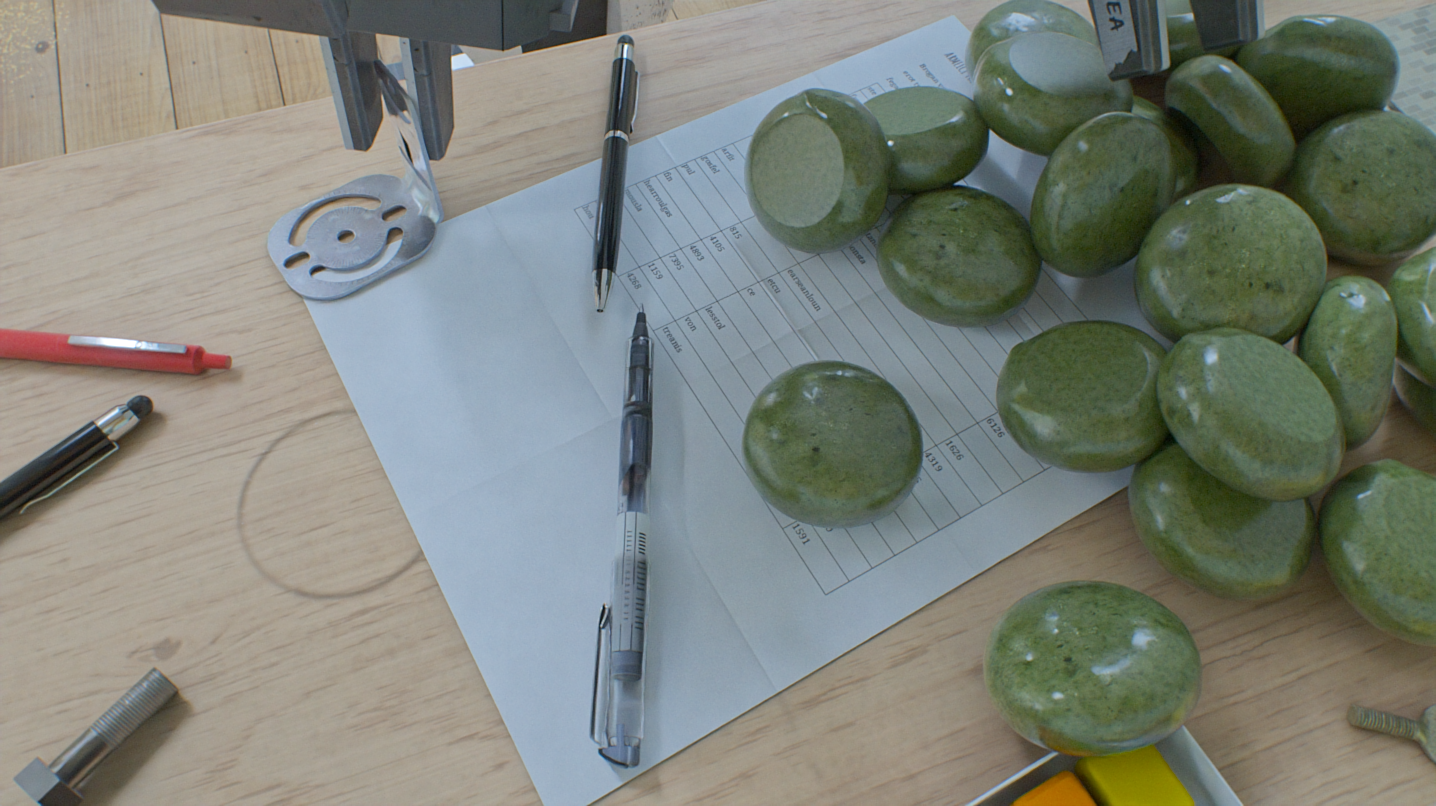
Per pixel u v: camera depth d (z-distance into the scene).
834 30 0.467
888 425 0.339
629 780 0.308
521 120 0.434
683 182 0.420
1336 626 0.339
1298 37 0.399
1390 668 0.332
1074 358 0.351
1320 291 0.345
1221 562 0.322
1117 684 0.285
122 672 0.319
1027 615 0.312
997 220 0.382
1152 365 0.341
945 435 0.367
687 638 0.329
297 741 0.310
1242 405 0.308
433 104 0.360
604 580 0.337
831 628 0.332
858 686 0.324
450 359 0.376
